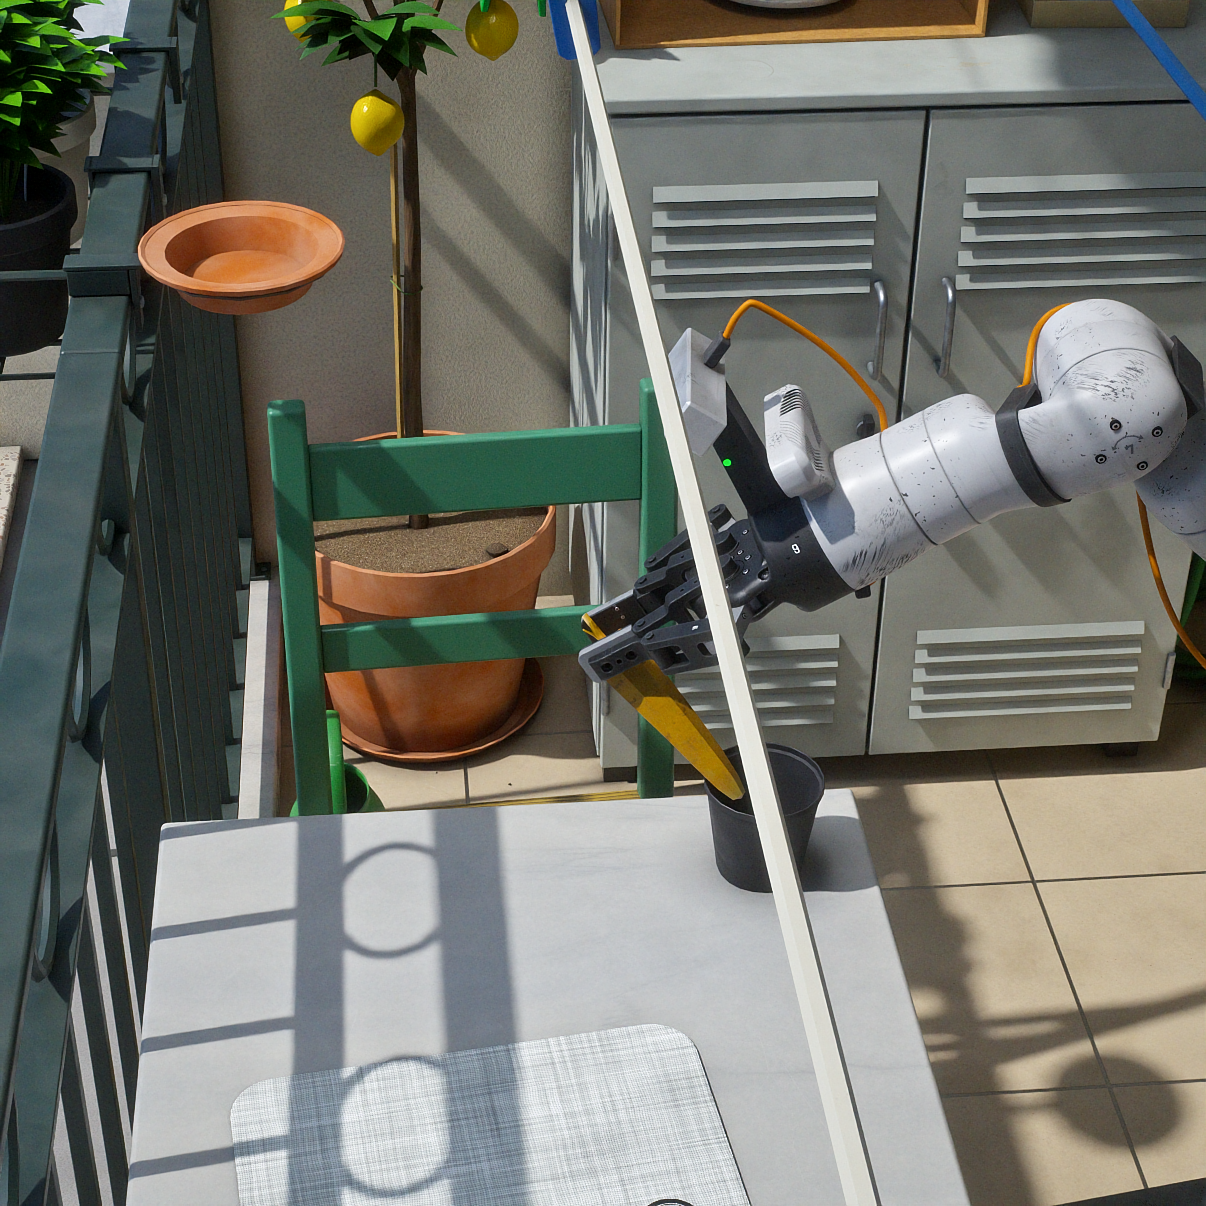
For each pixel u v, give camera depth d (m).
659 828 1.742
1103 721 2.896
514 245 2.957
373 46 2.290
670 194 2.436
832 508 1.272
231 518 2.960
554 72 2.832
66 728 1.304
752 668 2.792
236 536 2.976
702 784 2.927
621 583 2.711
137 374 1.912
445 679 2.880
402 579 2.755
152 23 2.167
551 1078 1.529
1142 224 2.510
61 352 1.649
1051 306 2.558
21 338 1.967
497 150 2.882
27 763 1.268
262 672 2.991
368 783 2.920
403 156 2.635
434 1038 1.561
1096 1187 2.397
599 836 1.733
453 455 2.011
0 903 1.175
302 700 2.096
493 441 2.010
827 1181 1.463
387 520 2.919
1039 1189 2.394
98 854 1.583
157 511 2.064
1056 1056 2.549
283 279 1.675
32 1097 1.259
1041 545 2.737
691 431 1.229
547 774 2.939
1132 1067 2.537
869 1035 1.568
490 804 2.200
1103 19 2.546
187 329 2.446
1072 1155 2.432
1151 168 2.475
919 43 2.507
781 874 0.313
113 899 1.607
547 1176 1.461
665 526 2.067
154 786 1.851
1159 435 1.214
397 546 2.872
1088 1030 2.583
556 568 3.239
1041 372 1.260
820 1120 1.505
